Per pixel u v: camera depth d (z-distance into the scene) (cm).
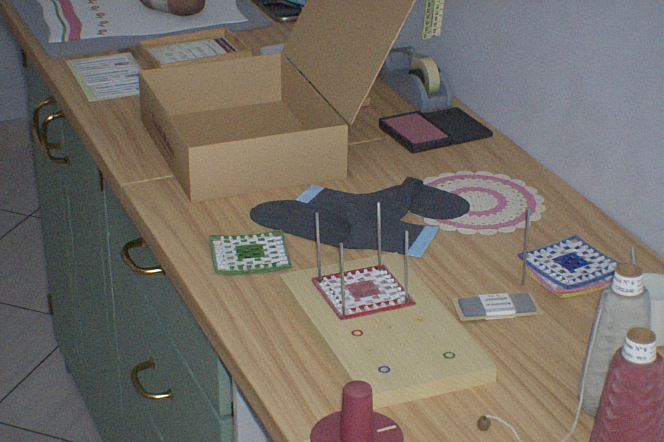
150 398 212.9
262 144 194.7
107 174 207.0
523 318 168.6
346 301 166.9
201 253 182.3
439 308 166.7
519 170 204.7
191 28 253.0
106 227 235.9
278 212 191.9
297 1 263.0
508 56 211.1
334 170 200.7
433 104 223.2
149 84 217.0
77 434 295.7
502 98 215.3
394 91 230.7
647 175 182.5
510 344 163.5
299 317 168.5
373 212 192.2
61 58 243.0
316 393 154.6
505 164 206.4
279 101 226.0
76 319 280.6
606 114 188.9
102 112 222.5
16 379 313.6
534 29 202.5
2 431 296.4
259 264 178.7
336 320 164.2
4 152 418.7
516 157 208.6
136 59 242.8
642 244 185.1
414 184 191.4
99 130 216.3
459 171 203.8
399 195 195.2
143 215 191.6
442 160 207.5
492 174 203.0
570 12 192.6
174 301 200.6
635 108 182.3
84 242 256.2
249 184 196.8
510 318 168.6
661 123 177.5
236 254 180.9
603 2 184.6
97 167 233.6
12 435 295.2
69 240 271.3
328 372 158.2
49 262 299.0
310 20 217.6
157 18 257.5
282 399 153.5
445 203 194.3
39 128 278.7
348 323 163.7
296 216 190.9
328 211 191.9
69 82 233.4
